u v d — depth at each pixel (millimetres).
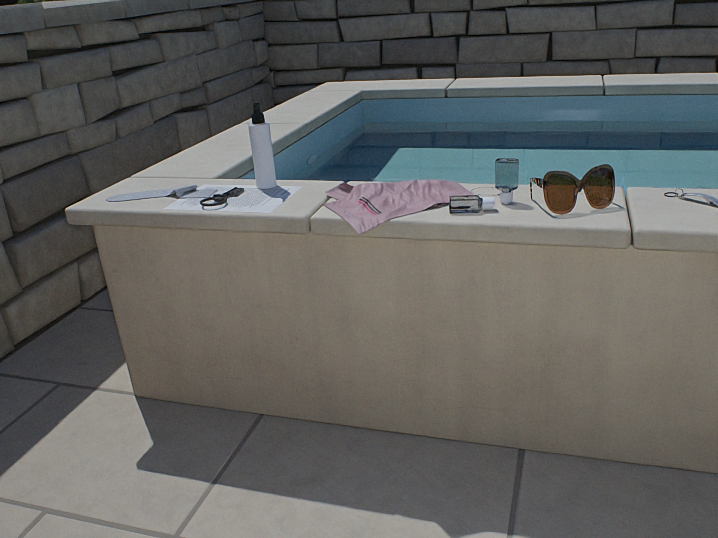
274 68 3537
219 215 1347
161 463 1443
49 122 2038
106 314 2145
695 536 1150
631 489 1267
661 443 1290
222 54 3026
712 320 1160
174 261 1467
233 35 3105
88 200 1507
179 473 1409
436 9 3162
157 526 1272
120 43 2428
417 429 1456
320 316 1409
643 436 1295
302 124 2129
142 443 1512
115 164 2351
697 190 1265
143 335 1589
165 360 1601
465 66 3231
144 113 2504
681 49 2916
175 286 1496
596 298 1208
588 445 1342
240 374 1546
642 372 1241
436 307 1316
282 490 1341
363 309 1370
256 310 1454
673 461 1298
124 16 2332
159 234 1449
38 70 1989
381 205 1293
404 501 1288
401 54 3297
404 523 1236
